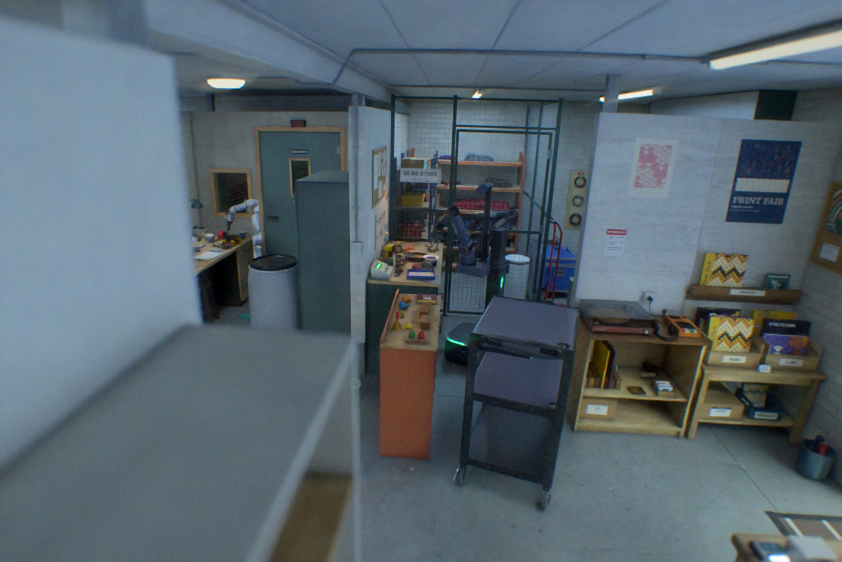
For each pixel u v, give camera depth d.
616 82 3.105
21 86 0.491
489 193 4.004
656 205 3.310
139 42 0.709
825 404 3.054
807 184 3.136
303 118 5.363
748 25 1.467
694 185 3.234
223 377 0.683
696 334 3.151
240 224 5.859
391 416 3.046
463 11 1.477
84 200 0.597
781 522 2.587
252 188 5.695
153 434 0.552
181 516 0.437
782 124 3.039
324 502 0.836
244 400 0.629
